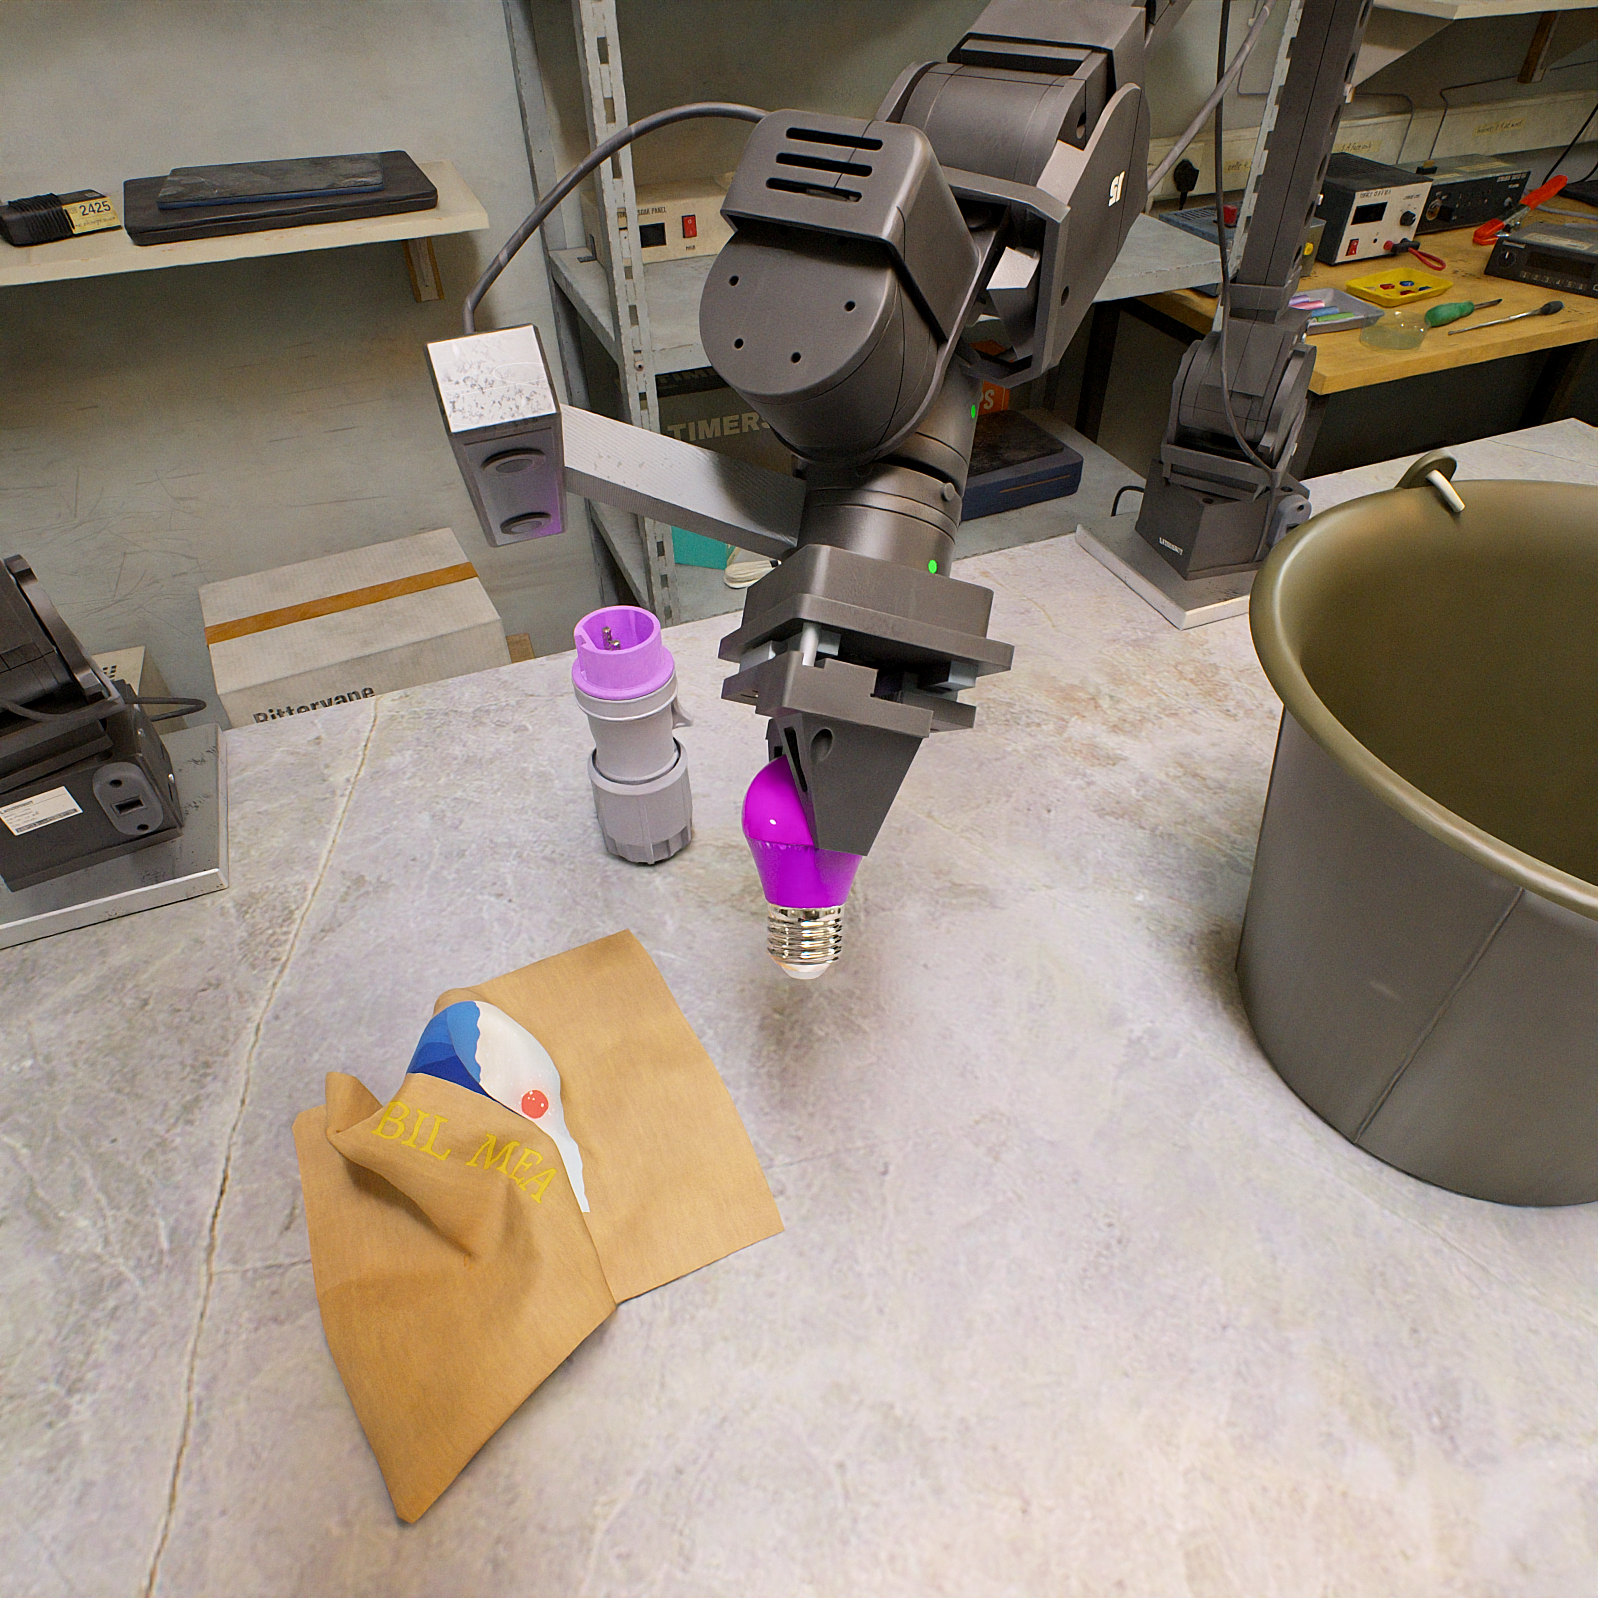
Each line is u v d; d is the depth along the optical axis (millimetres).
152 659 1690
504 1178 482
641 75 1477
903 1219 501
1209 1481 422
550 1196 466
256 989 602
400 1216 502
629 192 1135
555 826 697
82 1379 453
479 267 1549
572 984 591
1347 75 654
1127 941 622
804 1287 479
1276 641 434
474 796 719
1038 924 632
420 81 1386
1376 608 542
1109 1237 494
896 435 318
